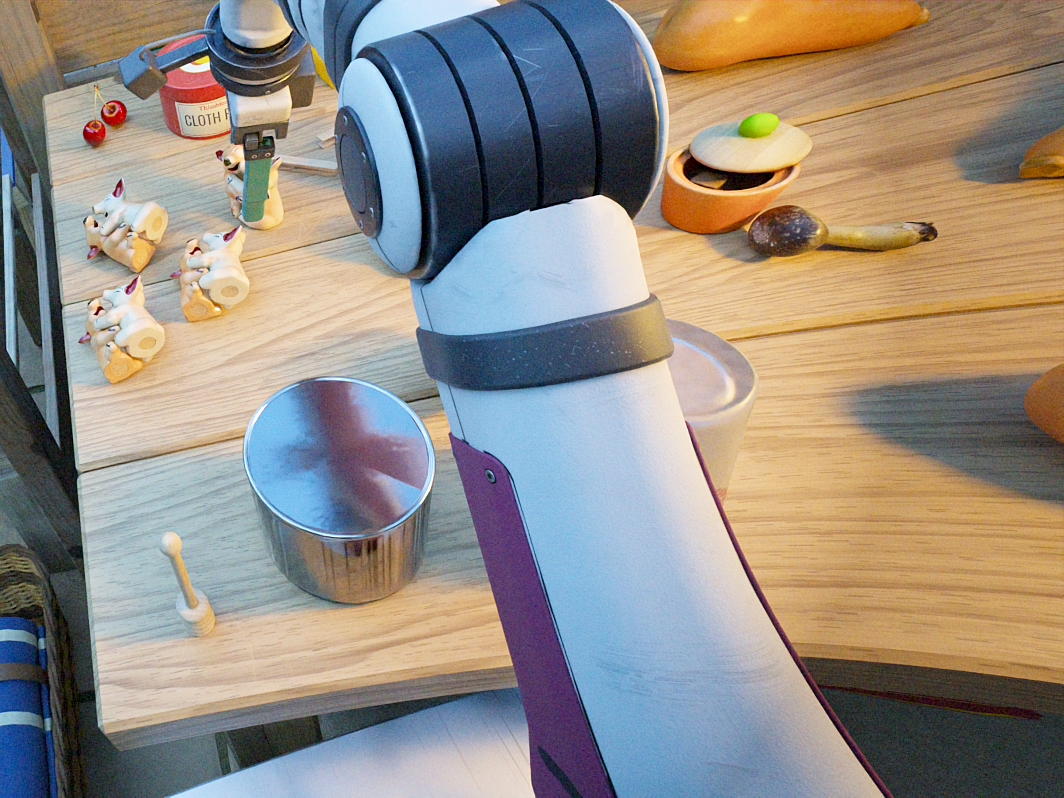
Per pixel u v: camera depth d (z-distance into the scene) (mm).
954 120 618
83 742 1212
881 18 658
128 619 505
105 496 565
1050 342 514
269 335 624
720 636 208
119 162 816
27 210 1827
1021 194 574
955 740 1079
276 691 460
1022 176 573
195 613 472
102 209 720
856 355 521
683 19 671
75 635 1317
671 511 208
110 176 804
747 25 654
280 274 663
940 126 617
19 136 1453
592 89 202
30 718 1141
